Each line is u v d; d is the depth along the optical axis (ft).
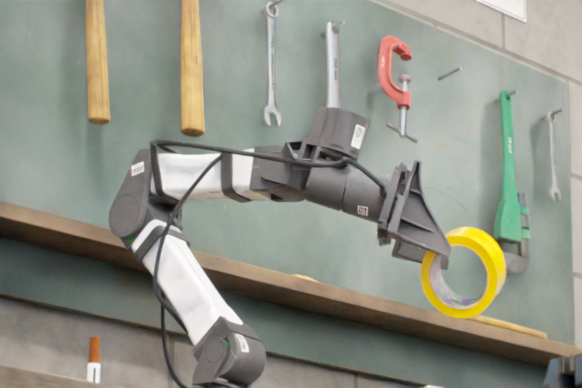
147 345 8.316
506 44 10.747
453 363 9.709
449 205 9.957
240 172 7.263
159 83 8.620
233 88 8.964
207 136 8.772
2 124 7.906
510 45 10.773
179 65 8.737
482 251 6.840
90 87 8.049
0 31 8.001
